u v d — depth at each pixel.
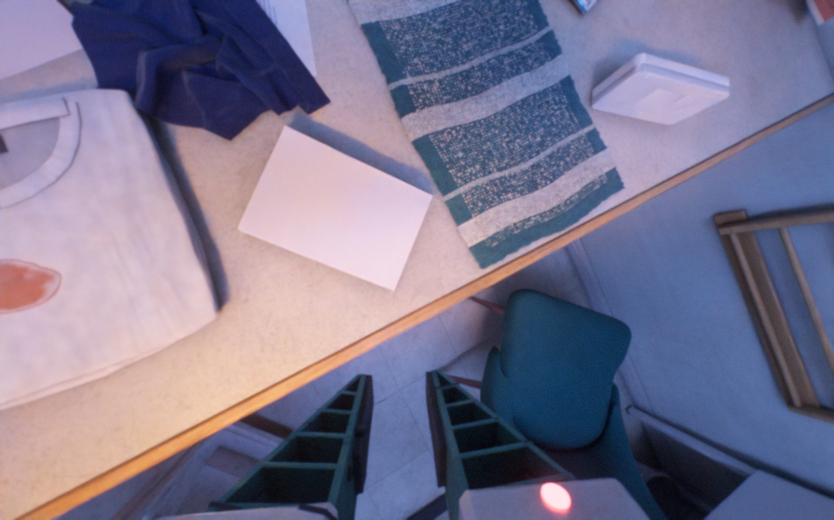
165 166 0.315
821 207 0.684
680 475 1.495
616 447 0.884
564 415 0.908
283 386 0.343
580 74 0.454
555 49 0.438
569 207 0.437
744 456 1.133
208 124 0.316
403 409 1.282
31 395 0.281
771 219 0.743
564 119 0.439
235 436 0.999
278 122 0.353
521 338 0.894
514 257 0.418
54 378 0.274
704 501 1.425
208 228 0.332
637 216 1.098
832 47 0.581
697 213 0.917
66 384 0.288
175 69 0.316
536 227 0.421
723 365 1.052
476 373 1.364
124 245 0.288
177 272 0.297
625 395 1.549
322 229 0.335
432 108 0.392
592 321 0.946
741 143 0.527
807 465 0.949
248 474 0.056
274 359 0.343
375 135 0.379
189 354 0.324
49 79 0.304
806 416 0.892
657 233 1.058
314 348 0.353
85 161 0.283
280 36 0.352
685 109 0.446
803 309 0.791
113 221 0.286
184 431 0.322
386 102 0.383
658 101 0.430
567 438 0.910
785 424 0.954
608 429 0.929
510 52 0.423
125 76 0.317
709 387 1.138
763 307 0.840
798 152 0.679
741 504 0.965
